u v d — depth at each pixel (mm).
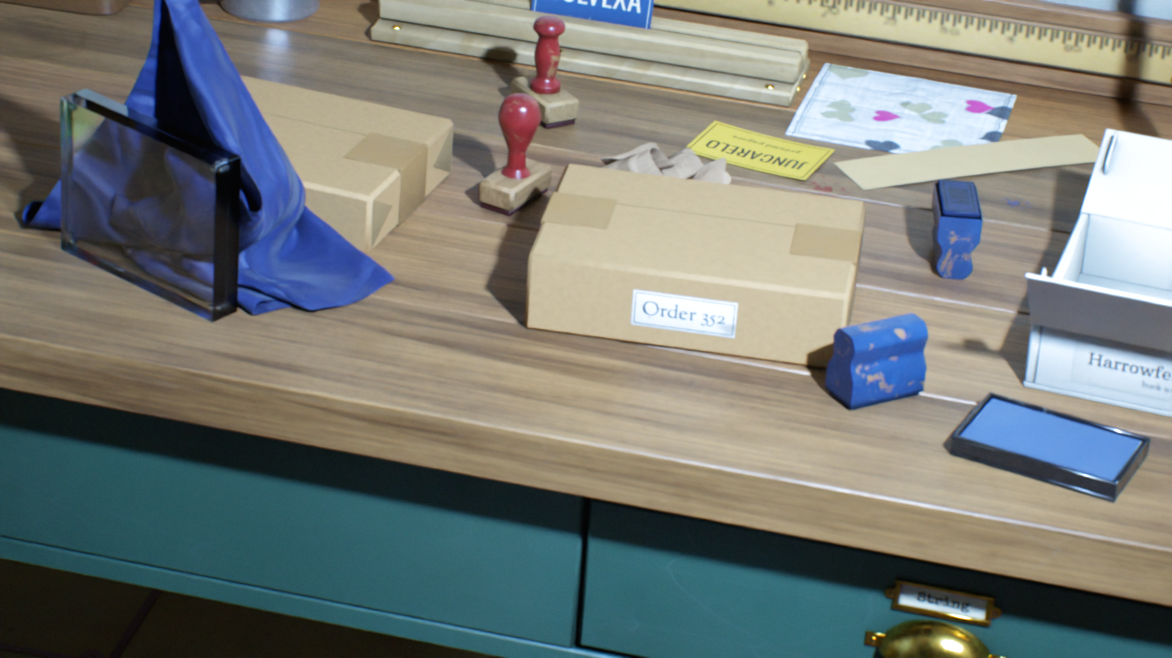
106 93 2425
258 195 2068
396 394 2023
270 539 2121
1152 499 1966
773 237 2140
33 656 2609
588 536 2059
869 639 2035
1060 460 1978
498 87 2487
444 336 2099
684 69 2515
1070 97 2547
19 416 2131
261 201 2064
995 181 2388
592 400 2033
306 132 2274
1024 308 2196
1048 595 1991
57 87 2429
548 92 2424
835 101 2504
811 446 1998
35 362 2061
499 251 2221
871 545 1962
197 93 2076
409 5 2553
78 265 2157
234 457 2101
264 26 2572
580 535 2061
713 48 2505
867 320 2163
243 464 2102
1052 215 2339
